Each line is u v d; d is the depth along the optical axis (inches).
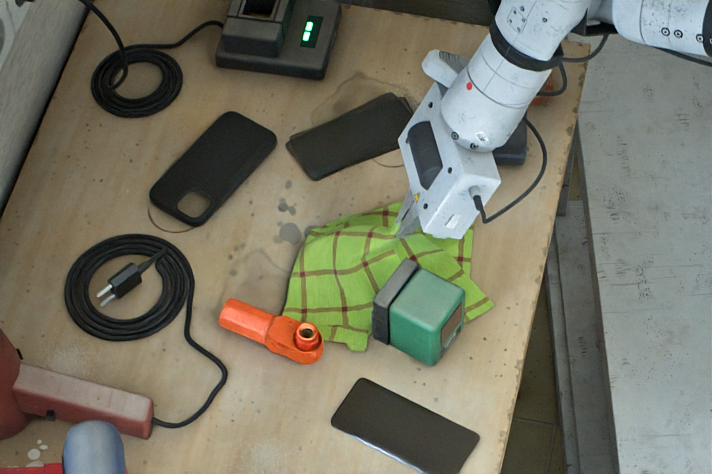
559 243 101.44
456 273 69.57
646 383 74.94
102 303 68.16
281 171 71.97
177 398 66.61
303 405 66.60
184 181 71.02
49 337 67.79
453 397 66.95
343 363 67.55
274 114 73.43
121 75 74.33
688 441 73.63
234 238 70.27
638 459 73.15
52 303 68.56
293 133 72.95
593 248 78.32
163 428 65.96
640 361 75.47
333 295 68.55
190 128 72.97
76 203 70.95
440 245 70.20
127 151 72.31
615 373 75.14
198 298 68.83
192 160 71.55
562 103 74.12
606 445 95.06
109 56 74.58
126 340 67.66
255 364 67.43
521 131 71.11
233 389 66.86
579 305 99.39
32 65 71.51
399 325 65.97
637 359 75.51
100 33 75.49
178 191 70.76
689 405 74.48
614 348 75.75
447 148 62.39
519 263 70.03
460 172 61.26
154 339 67.86
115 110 73.13
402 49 75.36
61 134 72.69
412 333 65.91
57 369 67.08
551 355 104.65
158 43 75.25
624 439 73.59
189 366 67.31
